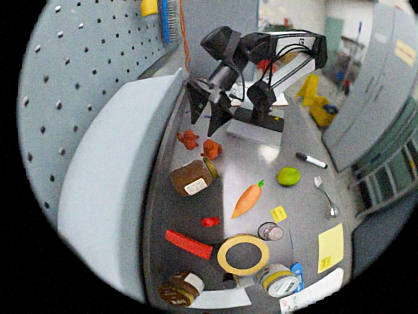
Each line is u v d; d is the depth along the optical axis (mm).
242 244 146
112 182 56
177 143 410
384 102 399
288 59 3275
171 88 146
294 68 329
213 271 105
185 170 265
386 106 379
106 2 73
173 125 407
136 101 134
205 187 270
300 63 325
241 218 229
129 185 55
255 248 136
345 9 1549
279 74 348
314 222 181
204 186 261
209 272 102
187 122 488
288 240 161
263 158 364
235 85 695
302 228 179
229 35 219
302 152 366
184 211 239
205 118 505
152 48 272
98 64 108
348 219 463
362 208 459
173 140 396
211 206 256
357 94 718
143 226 163
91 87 101
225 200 270
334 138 1059
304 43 270
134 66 208
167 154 337
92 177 51
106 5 77
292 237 165
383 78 381
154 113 104
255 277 84
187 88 248
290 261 106
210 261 130
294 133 433
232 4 490
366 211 342
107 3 77
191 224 212
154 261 87
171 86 146
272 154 372
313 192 254
